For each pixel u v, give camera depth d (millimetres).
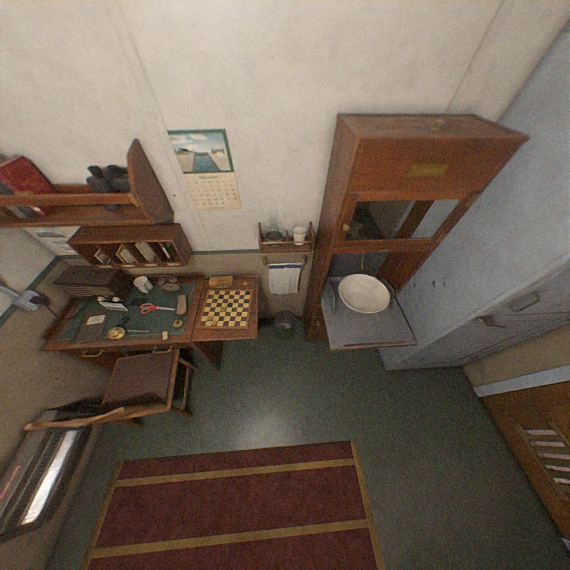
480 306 944
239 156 880
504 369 1491
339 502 1294
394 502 1300
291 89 719
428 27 627
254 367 1809
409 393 1700
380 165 683
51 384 1192
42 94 687
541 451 1293
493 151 671
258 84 703
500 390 1517
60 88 679
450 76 720
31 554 1061
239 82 696
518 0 597
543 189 707
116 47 617
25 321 1082
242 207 1076
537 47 677
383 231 924
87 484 1327
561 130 657
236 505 1278
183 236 1163
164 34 604
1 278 995
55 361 1219
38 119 738
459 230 1032
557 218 676
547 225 701
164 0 557
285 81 702
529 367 1341
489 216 887
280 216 1137
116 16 571
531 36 656
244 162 900
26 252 1101
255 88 711
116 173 808
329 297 1354
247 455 1429
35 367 1117
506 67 711
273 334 2011
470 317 996
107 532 1200
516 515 1274
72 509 1257
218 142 831
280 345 1941
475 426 1563
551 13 621
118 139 802
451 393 1705
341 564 1142
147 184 849
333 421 1567
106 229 1077
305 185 1003
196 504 1277
